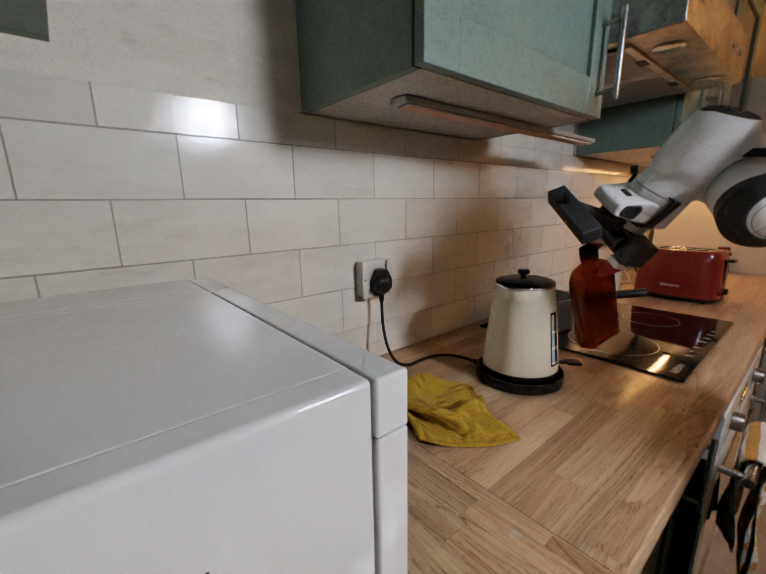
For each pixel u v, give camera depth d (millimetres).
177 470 164
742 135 505
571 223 595
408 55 486
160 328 337
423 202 962
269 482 195
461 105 680
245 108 647
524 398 732
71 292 537
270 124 679
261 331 324
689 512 818
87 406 205
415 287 995
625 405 700
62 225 518
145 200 576
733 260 1323
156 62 563
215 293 482
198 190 621
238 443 180
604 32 763
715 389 753
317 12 620
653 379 800
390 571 275
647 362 870
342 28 578
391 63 511
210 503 176
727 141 510
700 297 1365
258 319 360
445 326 1105
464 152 1032
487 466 545
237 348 286
